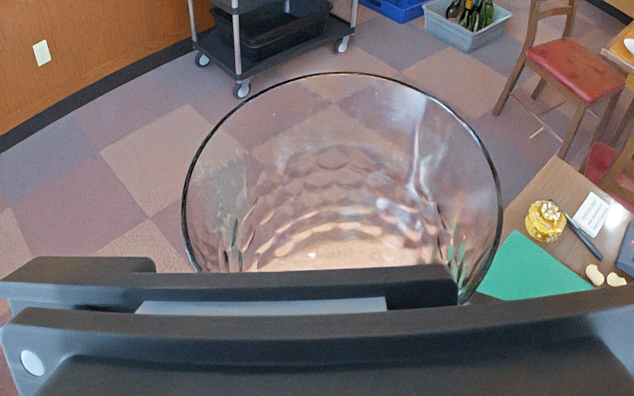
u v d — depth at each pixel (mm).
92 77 2218
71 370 57
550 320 58
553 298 63
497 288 626
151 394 53
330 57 2597
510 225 726
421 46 2736
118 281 80
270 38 2209
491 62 2685
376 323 62
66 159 2017
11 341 62
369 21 2899
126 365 59
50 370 63
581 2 3569
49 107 2116
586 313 57
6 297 80
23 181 1917
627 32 1615
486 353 58
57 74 2051
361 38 2751
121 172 1977
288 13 2614
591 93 1775
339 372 57
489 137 2231
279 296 76
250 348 60
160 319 65
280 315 66
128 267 87
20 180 1920
